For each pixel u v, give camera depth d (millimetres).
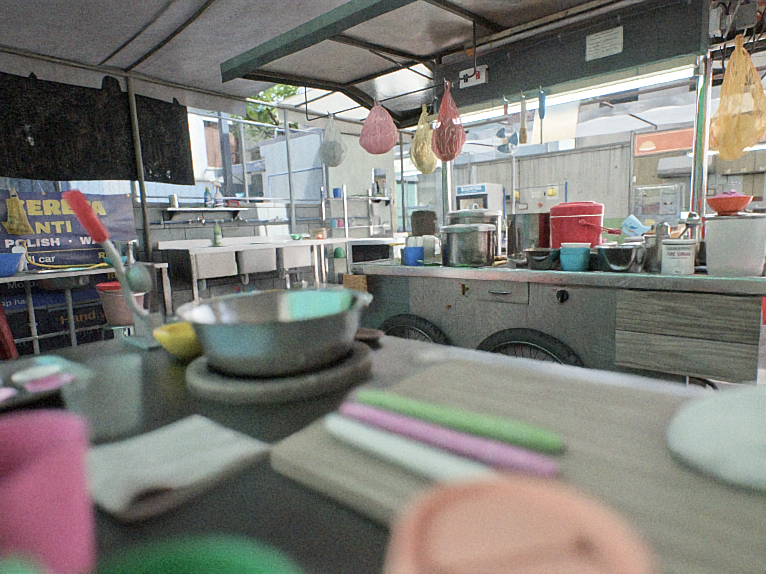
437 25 2143
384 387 576
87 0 2956
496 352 1945
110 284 3478
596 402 455
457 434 363
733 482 309
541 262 1835
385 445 356
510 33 2114
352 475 341
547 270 1768
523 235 2289
